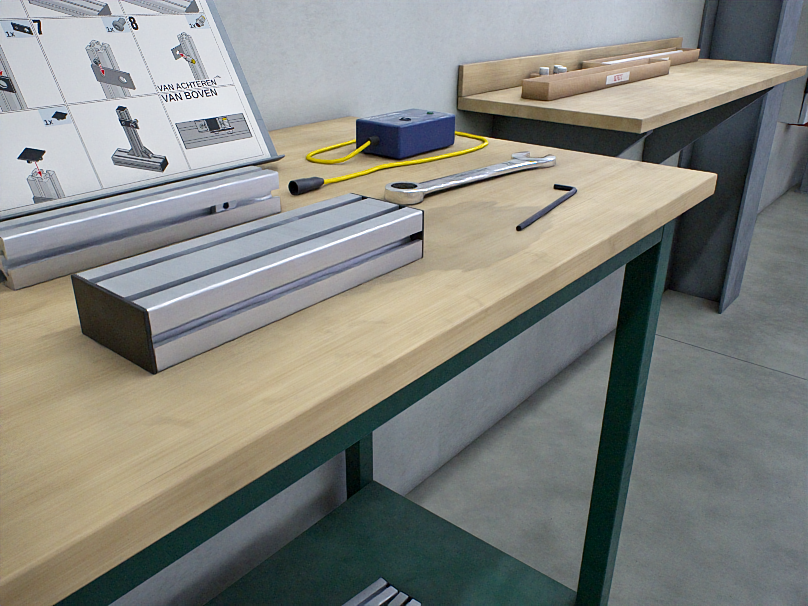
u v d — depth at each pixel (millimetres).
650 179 804
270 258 451
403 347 427
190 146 758
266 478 401
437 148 931
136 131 719
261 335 440
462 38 1359
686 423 1947
